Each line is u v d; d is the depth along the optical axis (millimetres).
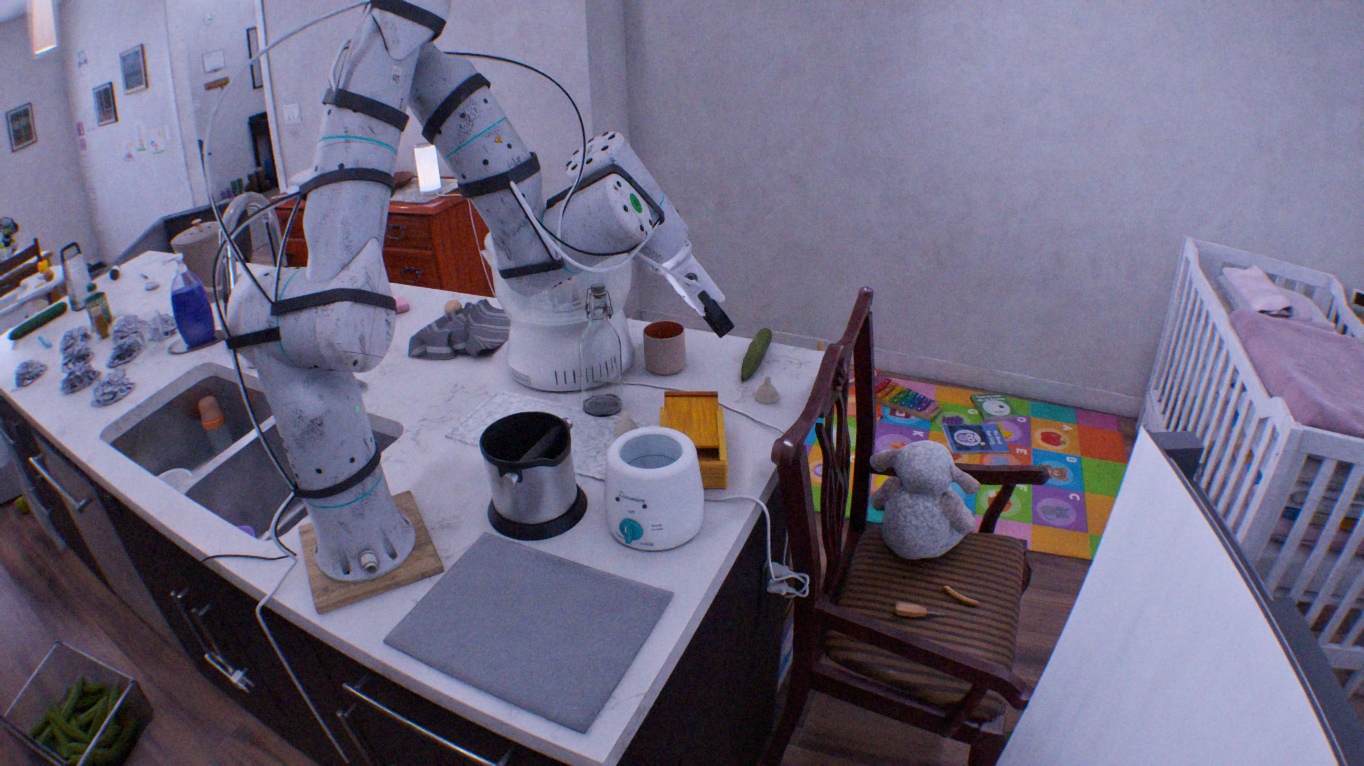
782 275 3278
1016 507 2407
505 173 925
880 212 2955
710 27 2852
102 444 1249
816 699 1802
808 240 3148
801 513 1152
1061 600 2016
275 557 988
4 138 4199
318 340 747
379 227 801
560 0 2710
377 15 763
